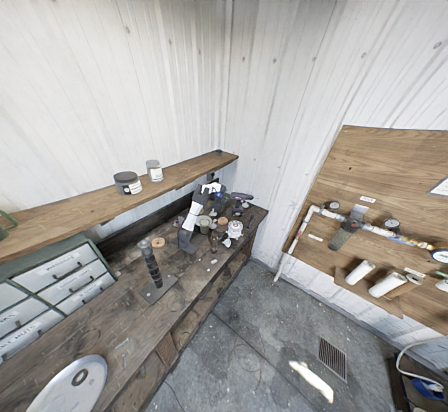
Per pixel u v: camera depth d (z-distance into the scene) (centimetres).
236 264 187.3
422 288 123.4
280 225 166.9
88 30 69.9
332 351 152.5
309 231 147.8
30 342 72.7
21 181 70.4
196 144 135.7
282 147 129.3
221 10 108.3
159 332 78.6
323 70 98.6
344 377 141.7
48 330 78.9
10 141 65.2
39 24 62.5
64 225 67.0
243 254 199.1
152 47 86.5
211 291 161.2
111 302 87.4
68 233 65.1
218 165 127.5
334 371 143.2
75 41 68.3
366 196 111.9
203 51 109.3
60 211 73.1
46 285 69.1
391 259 123.5
